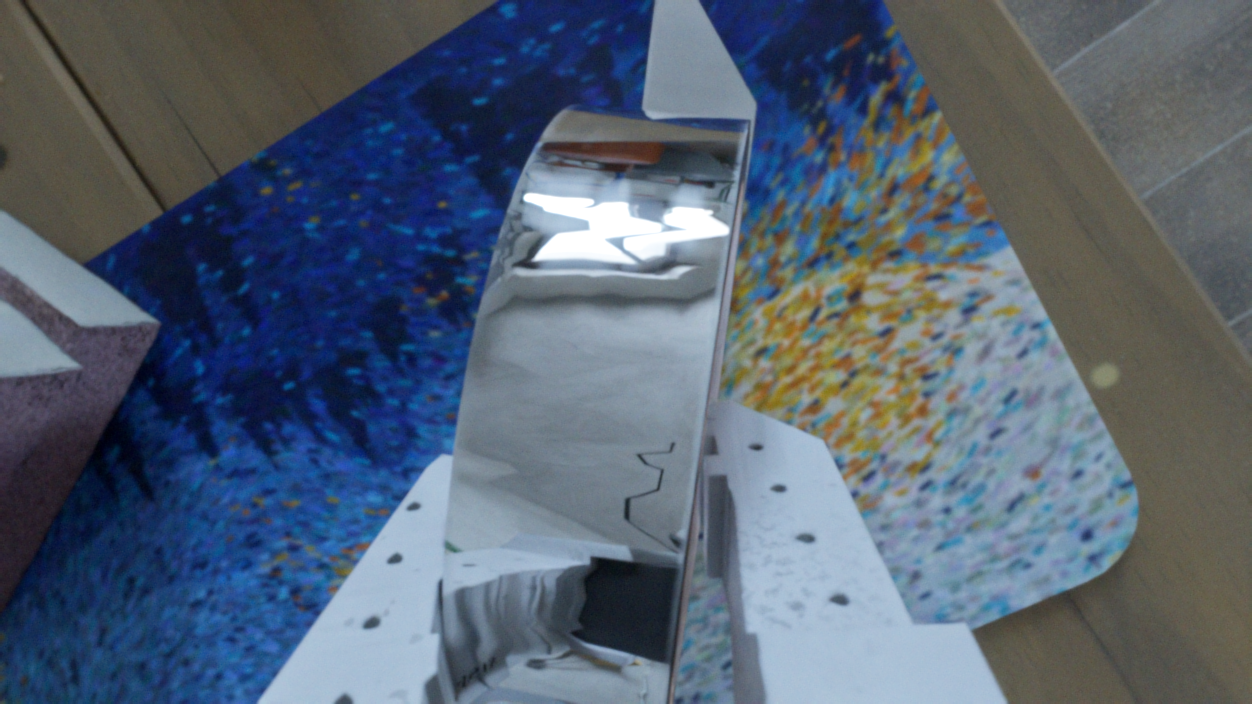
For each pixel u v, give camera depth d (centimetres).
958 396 16.8
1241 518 16.3
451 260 18.2
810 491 9.6
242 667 20.0
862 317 17.0
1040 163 16.3
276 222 18.8
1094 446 16.5
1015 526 16.8
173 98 19.1
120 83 19.3
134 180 19.6
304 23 18.5
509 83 17.7
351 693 7.3
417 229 18.3
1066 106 16.2
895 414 17.0
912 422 17.0
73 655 20.7
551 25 17.4
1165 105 87.5
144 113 19.3
